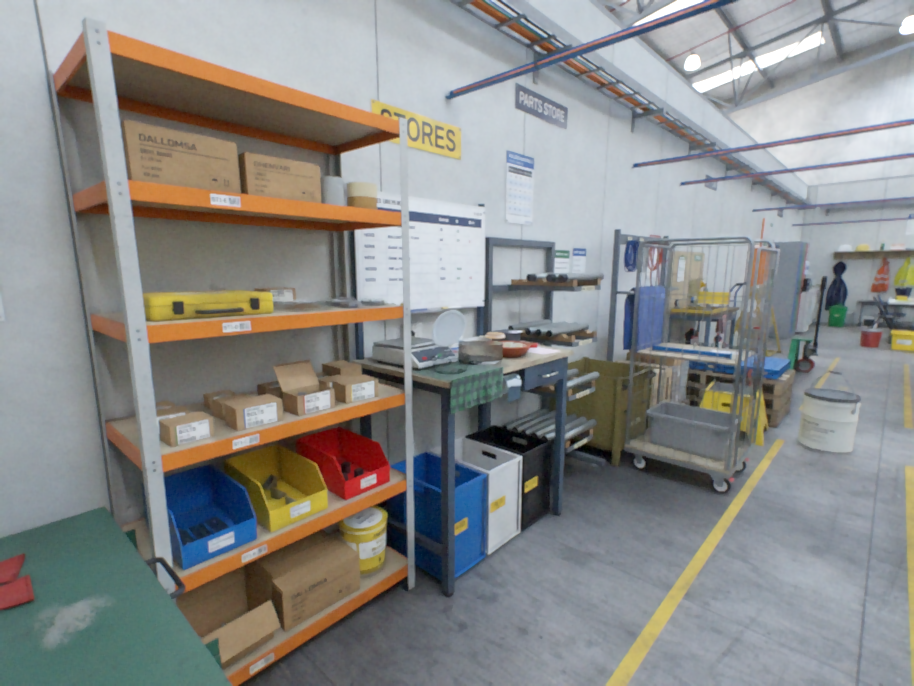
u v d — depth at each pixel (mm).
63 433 1444
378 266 2164
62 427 1441
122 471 1568
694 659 1646
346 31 1971
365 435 2195
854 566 2168
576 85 3313
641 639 1728
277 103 1455
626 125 3953
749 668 1615
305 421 1515
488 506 2160
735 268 7200
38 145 1331
